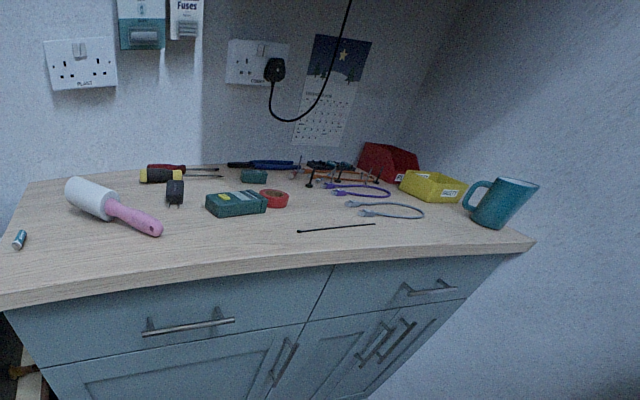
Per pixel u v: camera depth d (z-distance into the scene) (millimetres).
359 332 664
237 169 673
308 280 470
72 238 424
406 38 519
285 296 491
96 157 641
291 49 518
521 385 550
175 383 661
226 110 609
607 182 385
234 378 706
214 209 460
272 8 456
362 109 640
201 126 630
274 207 493
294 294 491
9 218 706
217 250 388
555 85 413
